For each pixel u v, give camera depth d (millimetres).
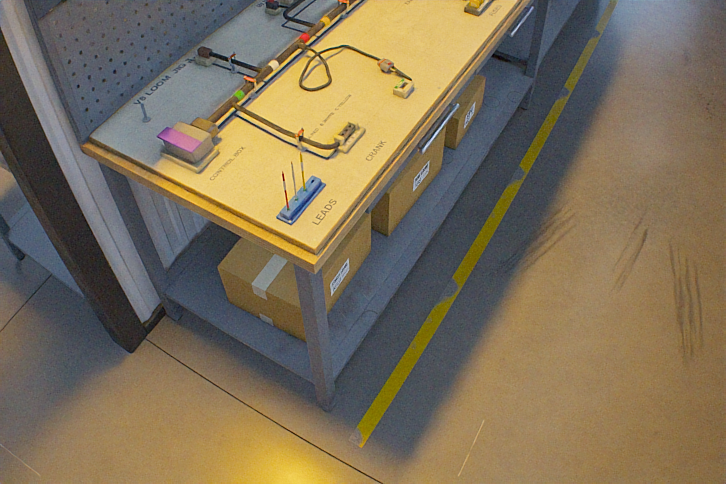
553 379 2014
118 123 1499
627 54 3165
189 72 1617
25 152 1347
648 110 2866
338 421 1948
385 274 2053
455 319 2172
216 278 2054
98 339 2136
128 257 1912
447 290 2246
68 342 2127
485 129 2475
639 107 2879
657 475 1771
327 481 1824
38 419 1932
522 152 2675
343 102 1516
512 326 2147
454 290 2245
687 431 1856
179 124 1395
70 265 1712
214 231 2178
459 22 1740
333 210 1304
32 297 2249
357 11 1781
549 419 1925
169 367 2070
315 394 2008
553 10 3065
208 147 1388
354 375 2049
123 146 1445
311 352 1657
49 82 1348
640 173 2596
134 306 2042
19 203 2561
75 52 1319
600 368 2029
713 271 2260
